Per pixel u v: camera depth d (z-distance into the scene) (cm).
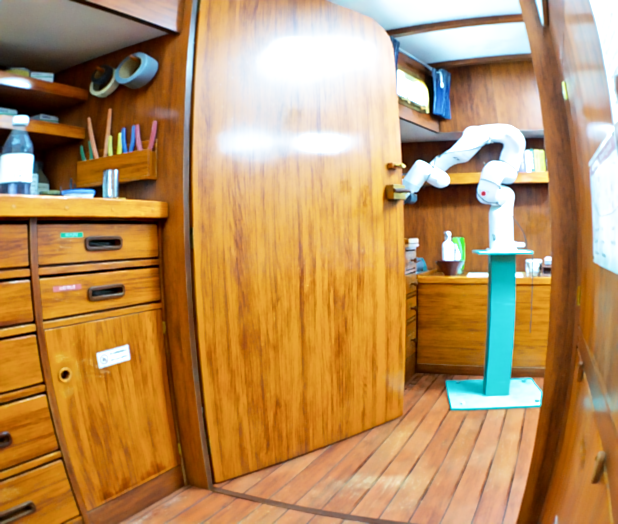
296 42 144.3
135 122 126.1
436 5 176.8
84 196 102.4
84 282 101.5
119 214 107.6
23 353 85.9
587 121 54.6
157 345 122.6
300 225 148.6
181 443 128.2
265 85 137.4
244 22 130.6
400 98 226.2
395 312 180.2
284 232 144.6
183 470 128.1
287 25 141.5
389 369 179.6
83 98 131.6
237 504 118.7
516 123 247.6
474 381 225.9
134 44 125.5
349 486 129.6
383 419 179.2
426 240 303.5
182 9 118.0
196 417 125.3
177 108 120.2
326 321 157.1
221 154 129.1
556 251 88.7
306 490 127.7
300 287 149.5
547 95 86.1
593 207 57.6
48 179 142.3
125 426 110.2
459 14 185.3
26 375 86.0
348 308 163.6
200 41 121.6
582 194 71.6
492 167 189.2
